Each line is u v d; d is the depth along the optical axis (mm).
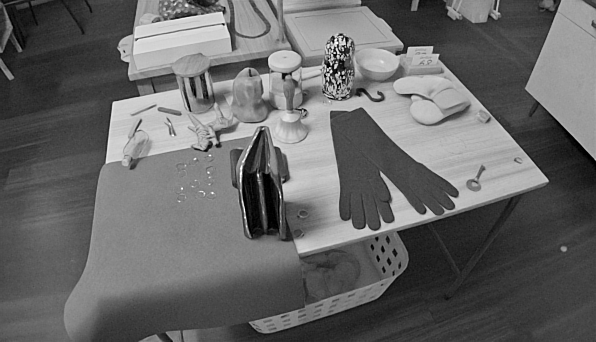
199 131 868
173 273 646
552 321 1273
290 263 685
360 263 1461
